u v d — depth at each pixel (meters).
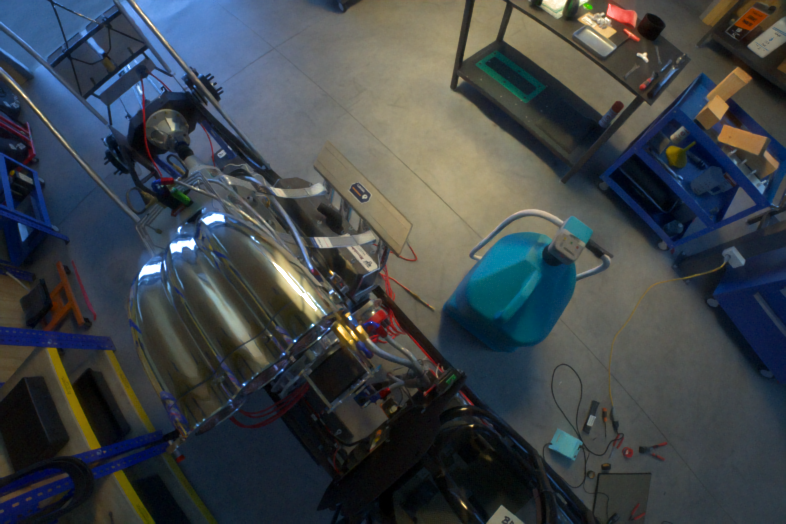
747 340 1.575
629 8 2.575
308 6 2.641
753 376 1.647
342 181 1.284
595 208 2.007
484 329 1.517
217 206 0.820
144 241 0.744
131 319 0.514
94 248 2.093
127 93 2.493
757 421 1.569
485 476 1.266
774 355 1.438
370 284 1.134
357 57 2.424
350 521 0.906
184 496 1.549
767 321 1.381
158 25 2.746
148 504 1.352
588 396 1.709
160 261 0.604
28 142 2.318
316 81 2.373
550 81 2.033
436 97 2.283
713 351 1.717
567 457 1.612
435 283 1.923
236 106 2.349
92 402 1.693
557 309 1.293
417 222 2.028
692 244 1.912
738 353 1.698
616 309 1.830
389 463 0.775
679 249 1.908
